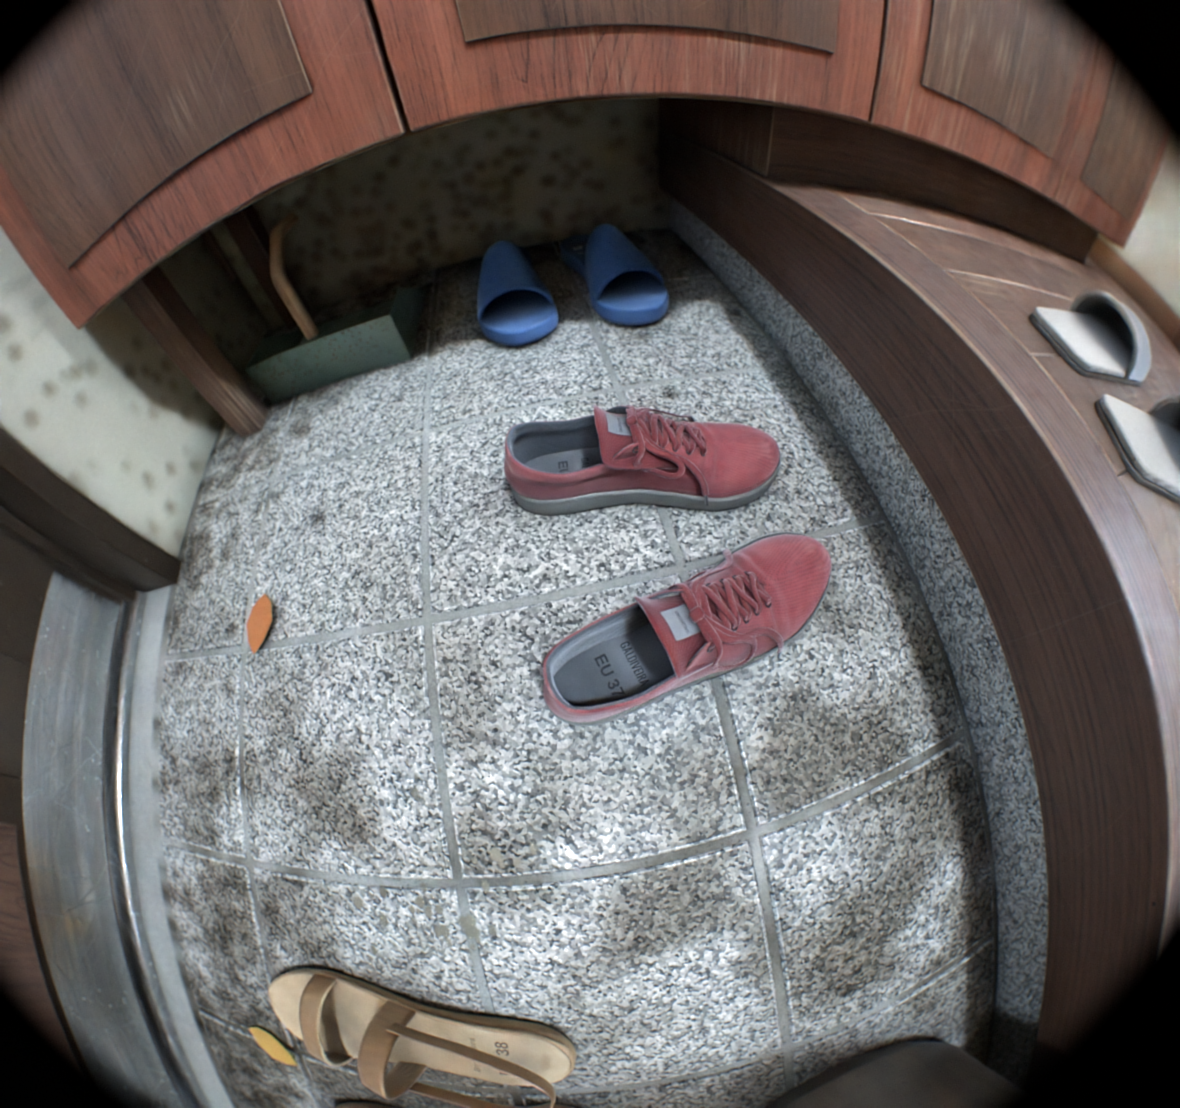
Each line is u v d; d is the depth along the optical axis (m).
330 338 0.420
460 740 0.267
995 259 0.225
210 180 0.165
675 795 0.235
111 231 0.150
